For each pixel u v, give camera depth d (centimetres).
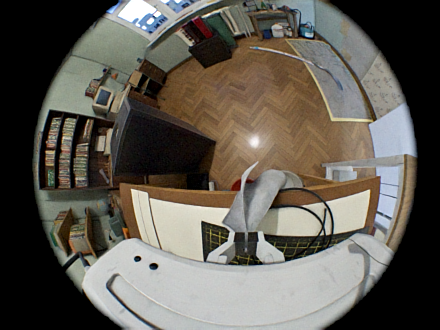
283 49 80.6
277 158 90.4
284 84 85.7
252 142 100.0
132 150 49.1
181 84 148.3
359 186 10.7
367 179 9.7
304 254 14.5
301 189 16.7
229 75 111.9
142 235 42.4
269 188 17.2
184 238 28.0
